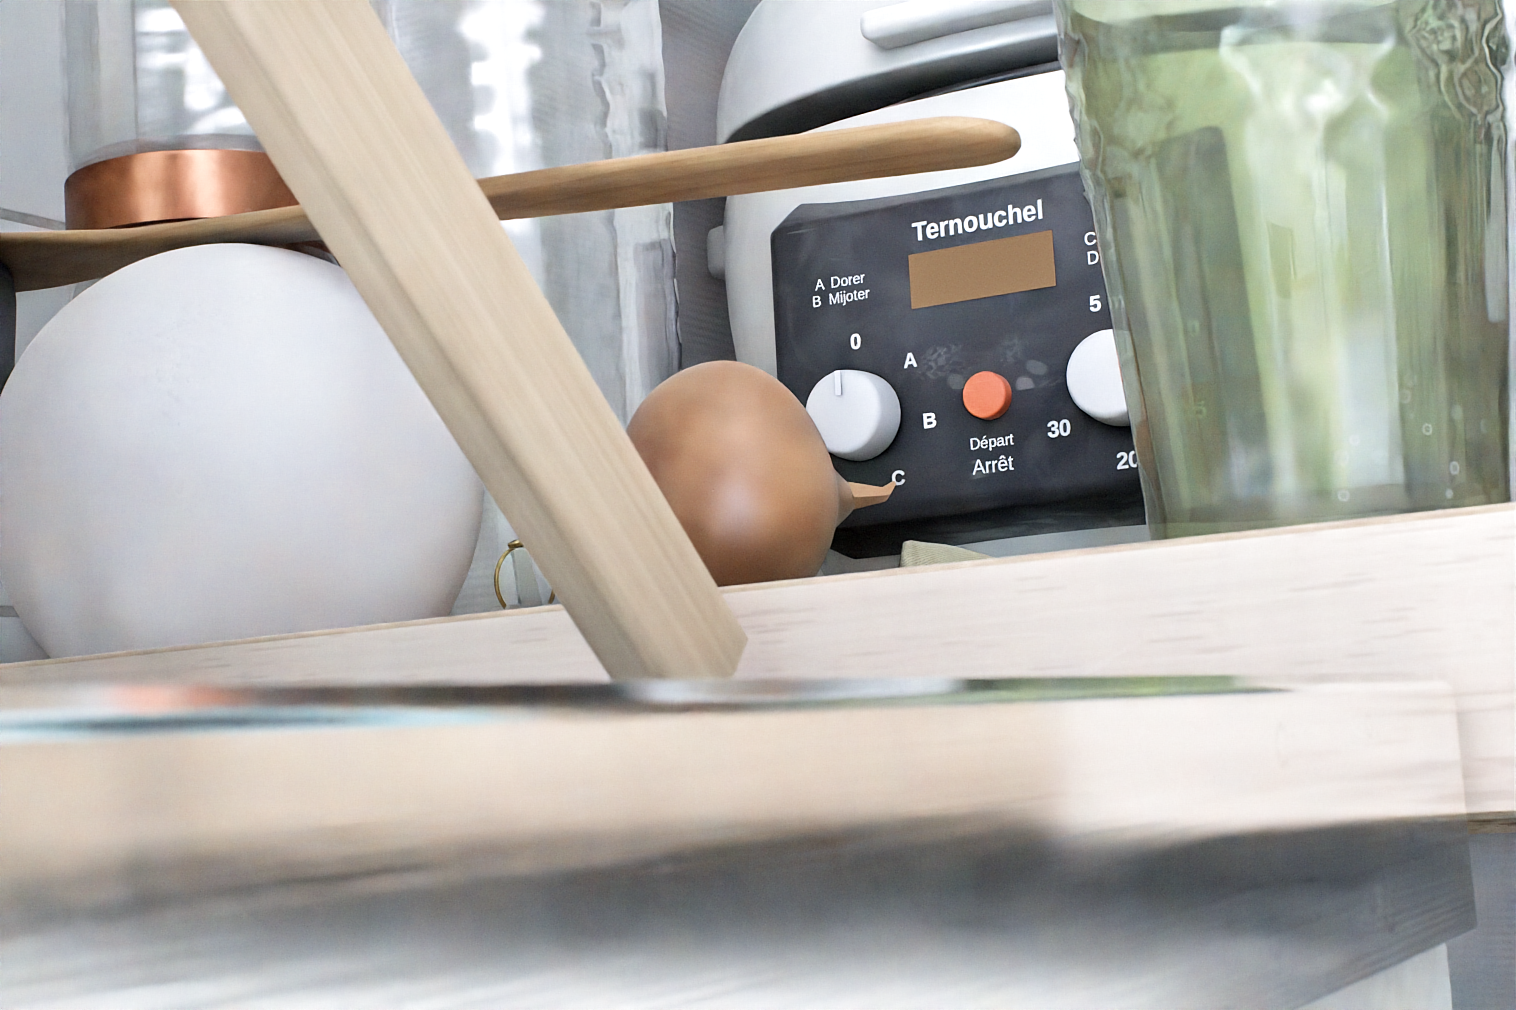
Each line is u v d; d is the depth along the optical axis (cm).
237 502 43.1
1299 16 75.3
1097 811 17.2
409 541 45.1
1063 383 73.2
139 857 8.7
